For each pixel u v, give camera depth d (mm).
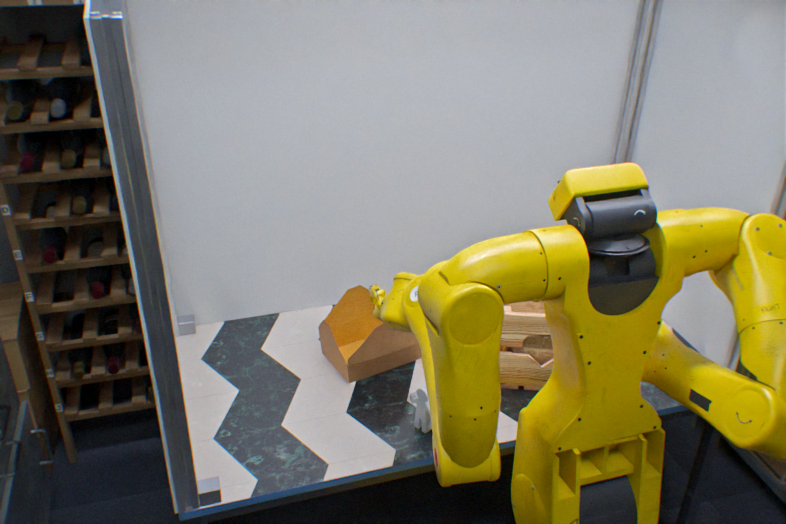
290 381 1770
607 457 1206
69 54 1982
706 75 1755
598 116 2018
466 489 2465
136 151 1076
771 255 1103
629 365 1144
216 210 1816
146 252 1165
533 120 1962
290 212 1877
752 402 1016
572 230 1062
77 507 2367
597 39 1905
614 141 2069
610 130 2052
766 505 2449
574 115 1993
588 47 1908
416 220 2002
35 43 2059
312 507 2386
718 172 1759
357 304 1875
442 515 2372
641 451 1205
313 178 1851
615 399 1162
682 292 1943
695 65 1785
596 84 1968
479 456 1116
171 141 1703
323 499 2414
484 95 1884
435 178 1957
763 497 2478
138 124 1058
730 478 2545
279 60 1687
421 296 1071
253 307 1981
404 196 1955
